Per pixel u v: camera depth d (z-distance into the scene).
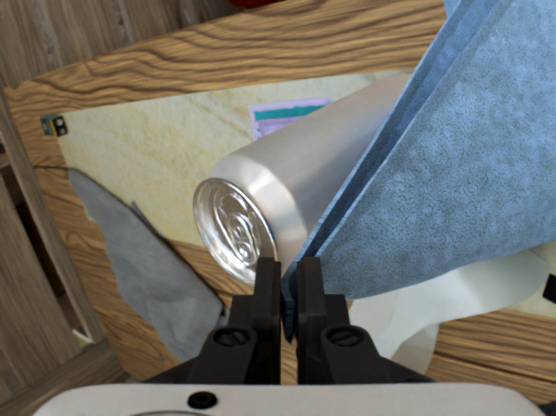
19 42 0.960
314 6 0.372
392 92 0.308
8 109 0.961
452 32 0.246
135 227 0.677
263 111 0.448
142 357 0.951
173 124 0.551
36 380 1.033
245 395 0.102
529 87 0.226
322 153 0.260
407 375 0.128
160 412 0.095
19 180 0.994
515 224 0.220
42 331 1.038
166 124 0.560
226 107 0.482
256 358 0.135
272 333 0.144
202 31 0.463
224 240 0.275
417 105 0.236
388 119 0.225
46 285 1.040
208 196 0.268
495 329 0.386
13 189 1.095
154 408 0.097
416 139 0.207
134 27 1.120
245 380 0.121
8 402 0.983
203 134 0.523
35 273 1.023
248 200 0.238
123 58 0.568
